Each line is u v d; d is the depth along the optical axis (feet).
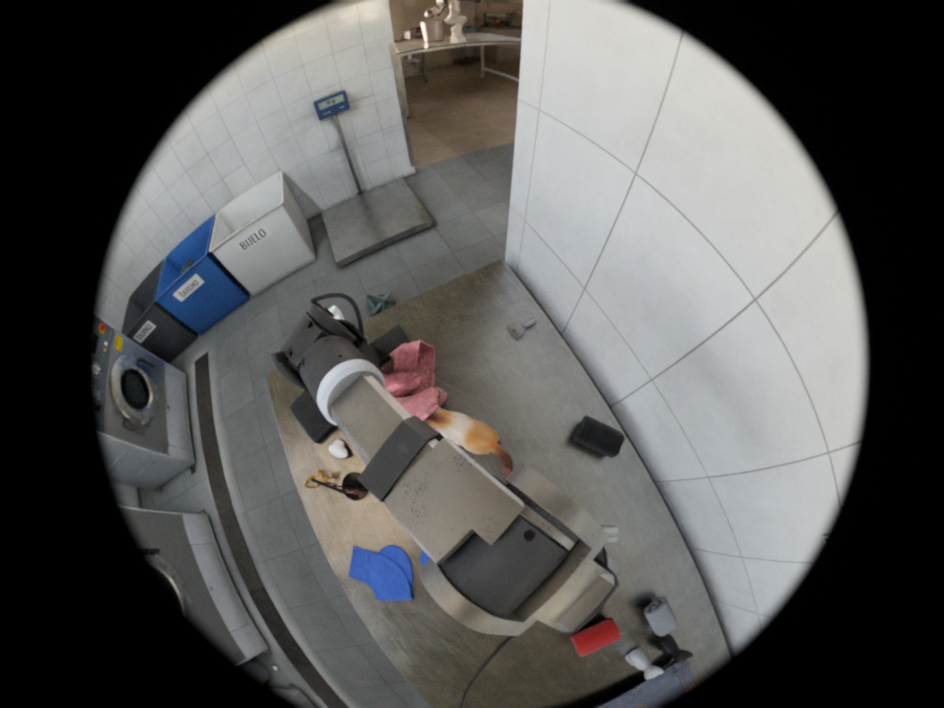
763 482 0.859
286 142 4.497
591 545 0.495
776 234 0.523
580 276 1.665
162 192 3.089
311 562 3.737
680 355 1.191
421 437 0.562
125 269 3.405
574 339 2.097
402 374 1.712
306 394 1.902
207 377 4.971
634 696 0.935
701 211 0.757
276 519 3.978
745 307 0.762
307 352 0.744
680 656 0.916
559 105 1.017
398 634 1.345
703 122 0.531
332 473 1.757
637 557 1.521
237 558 3.587
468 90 10.228
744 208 0.591
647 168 0.861
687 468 1.413
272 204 5.472
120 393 2.432
